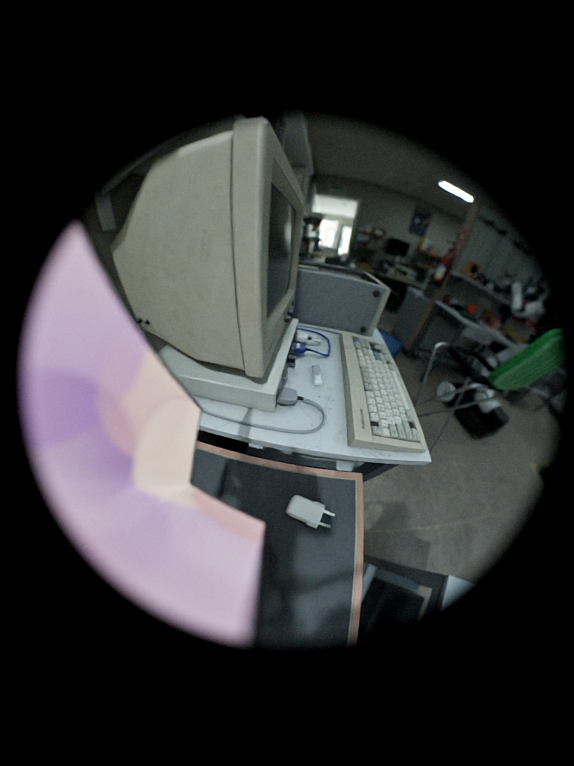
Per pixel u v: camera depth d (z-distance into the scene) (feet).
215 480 0.804
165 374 0.296
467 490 2.578
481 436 3.312
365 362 1.376
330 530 0.679
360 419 0.934
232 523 0.252
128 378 0.195
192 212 0.345
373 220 7.960
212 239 0.405
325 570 0.538
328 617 0.377
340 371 1.399
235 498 0.754
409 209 6.850
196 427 0.441
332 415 1.071
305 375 1.319
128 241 0.474
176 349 1.094
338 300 1.699
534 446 3.287
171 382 0.319
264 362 0.789
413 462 0.884
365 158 3.999
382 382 1.205
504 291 2.569
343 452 0.893
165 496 0.211
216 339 0.698
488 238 2.618
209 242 0.413
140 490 0.176
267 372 1.008
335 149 3.796
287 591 0.463
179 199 0.313
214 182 0.283
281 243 0.706
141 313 0.805
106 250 0.599
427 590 1.341
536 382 3.735
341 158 4.414
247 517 0.328
